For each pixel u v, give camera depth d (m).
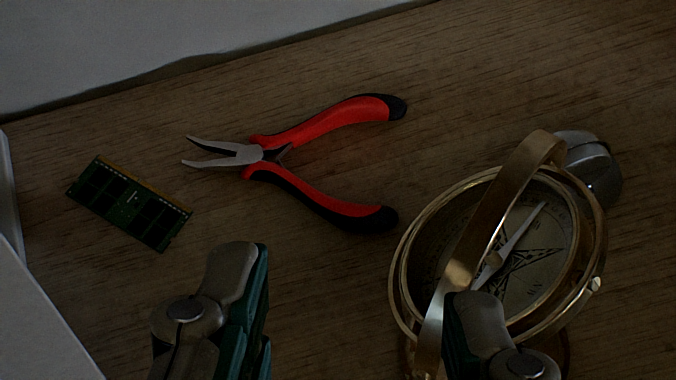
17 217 0.586
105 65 0.612
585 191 0.416
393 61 0.618
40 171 0.605
